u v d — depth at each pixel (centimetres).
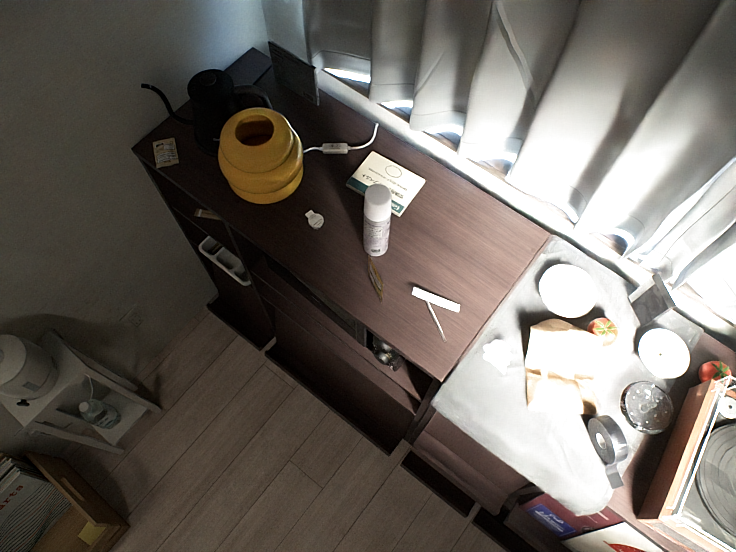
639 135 89.9
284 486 182.0
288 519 177.9
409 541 175.5
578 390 105.1
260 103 135.4
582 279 115.4
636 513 97.6
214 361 199.4
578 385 105.7
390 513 179.0
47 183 116.2
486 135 118.3
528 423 103.5
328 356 176.3
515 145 123.6
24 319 134.2
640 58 86.1
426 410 141.9
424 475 181.1
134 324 174.8
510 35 94.1
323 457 186.0
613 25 82.6
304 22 122.8
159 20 115.0
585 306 112.9
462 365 108.3
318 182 125.9
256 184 111.1
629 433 103.3
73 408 175.5
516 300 114.3
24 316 133.6
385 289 115.1
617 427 95.7
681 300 118.5
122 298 162.6
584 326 112.0
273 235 120.1
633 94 92.0
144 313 176.0
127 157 130.9
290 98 136.1
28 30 93.8
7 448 158.9
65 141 113.7
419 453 141.6
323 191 124.9
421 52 107.6
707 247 105.7
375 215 102.7
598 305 114.0
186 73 130.4
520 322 112.3
